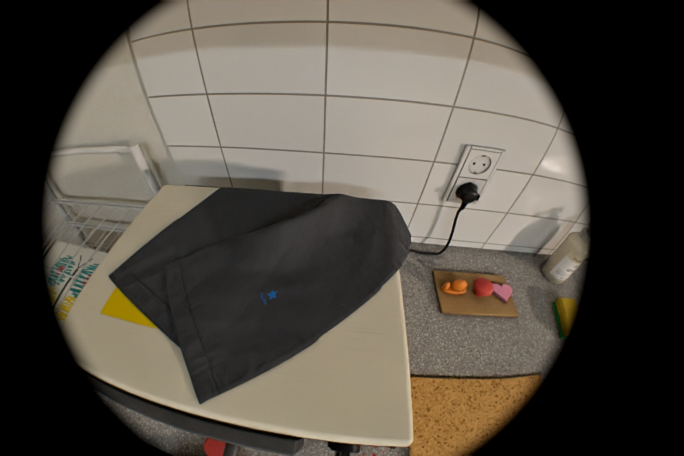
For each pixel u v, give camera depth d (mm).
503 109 333
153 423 313
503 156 381
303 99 371
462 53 291
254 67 342
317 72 339
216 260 262
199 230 297
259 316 221
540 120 329
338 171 459
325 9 279
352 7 273
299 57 327
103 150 439
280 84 357
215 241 285
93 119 437
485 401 332
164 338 206
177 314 218
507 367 371
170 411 168
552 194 422
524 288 480
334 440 159
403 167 435
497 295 459
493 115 343
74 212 692
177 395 174
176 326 210
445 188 455
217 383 181
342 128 397
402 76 327
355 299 234
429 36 284
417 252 548
